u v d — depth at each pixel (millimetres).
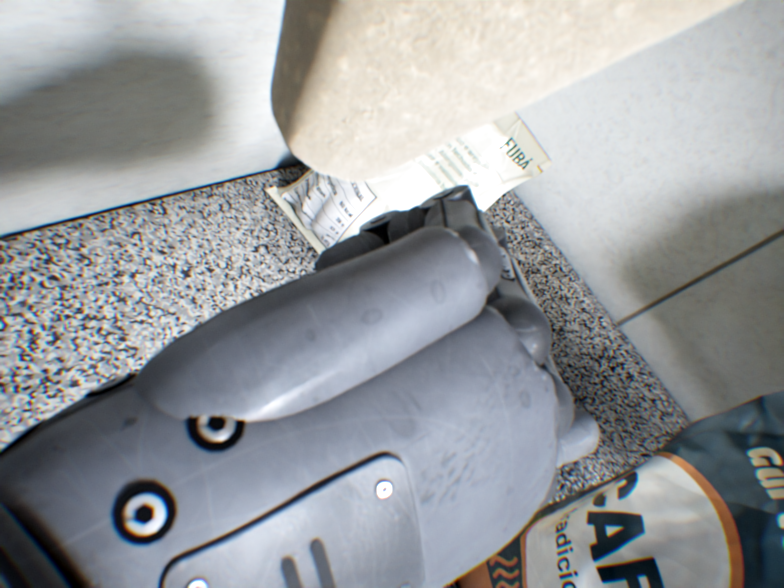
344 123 85
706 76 408
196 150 347
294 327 89
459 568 110
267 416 86
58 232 308
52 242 303
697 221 445
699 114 419
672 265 468
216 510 79
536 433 110
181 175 362
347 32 71
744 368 463
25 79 215
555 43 64
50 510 73
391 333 93
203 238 367
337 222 395
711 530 236
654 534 250
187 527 77
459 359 100
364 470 88
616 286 500
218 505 79
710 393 485
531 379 107
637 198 465
